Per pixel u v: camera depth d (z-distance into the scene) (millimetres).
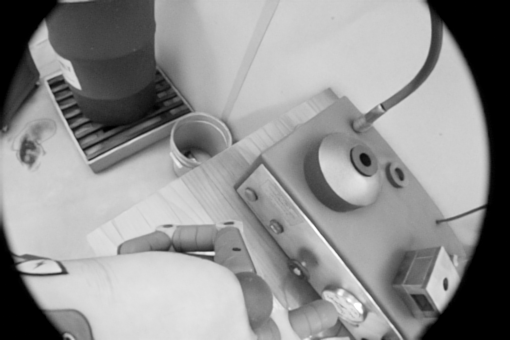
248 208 403
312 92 691
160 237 115
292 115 539
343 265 265
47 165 1088
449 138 458
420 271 240
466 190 472
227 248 89
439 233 330
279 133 501
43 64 1304
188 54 1100
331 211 276
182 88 1344
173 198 368
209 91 1135
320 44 588
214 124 1171
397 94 291
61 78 1173
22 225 930
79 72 805
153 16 832
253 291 60
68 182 1095
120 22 681
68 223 1020
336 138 273
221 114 1164
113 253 307
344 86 602
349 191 246
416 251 276
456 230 535
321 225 265
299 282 376
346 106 378
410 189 347
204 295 50
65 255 958
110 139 1255
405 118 520
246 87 910
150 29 845
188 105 1369
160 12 1084
